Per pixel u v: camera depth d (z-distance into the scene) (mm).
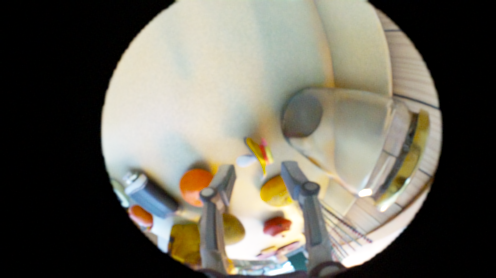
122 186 72
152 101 81
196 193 99
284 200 163
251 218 211
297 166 88
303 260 1660
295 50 123
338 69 144
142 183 79
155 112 87
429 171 51
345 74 138
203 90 103
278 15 95
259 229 250
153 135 92
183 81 91
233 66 106
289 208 251
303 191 58
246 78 116
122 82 51
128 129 73
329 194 283
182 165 118
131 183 71
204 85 102
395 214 98
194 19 64
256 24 93
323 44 132
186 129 109
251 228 233
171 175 115
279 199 159
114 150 62
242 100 123
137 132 81
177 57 78
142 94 72
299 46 122
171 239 94
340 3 65
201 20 68
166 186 115
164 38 60
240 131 135
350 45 105
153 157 98
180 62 81
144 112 80
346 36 100
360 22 68
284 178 89
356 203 211
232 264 138
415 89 62
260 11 86
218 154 134
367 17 55
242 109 127
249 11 82
